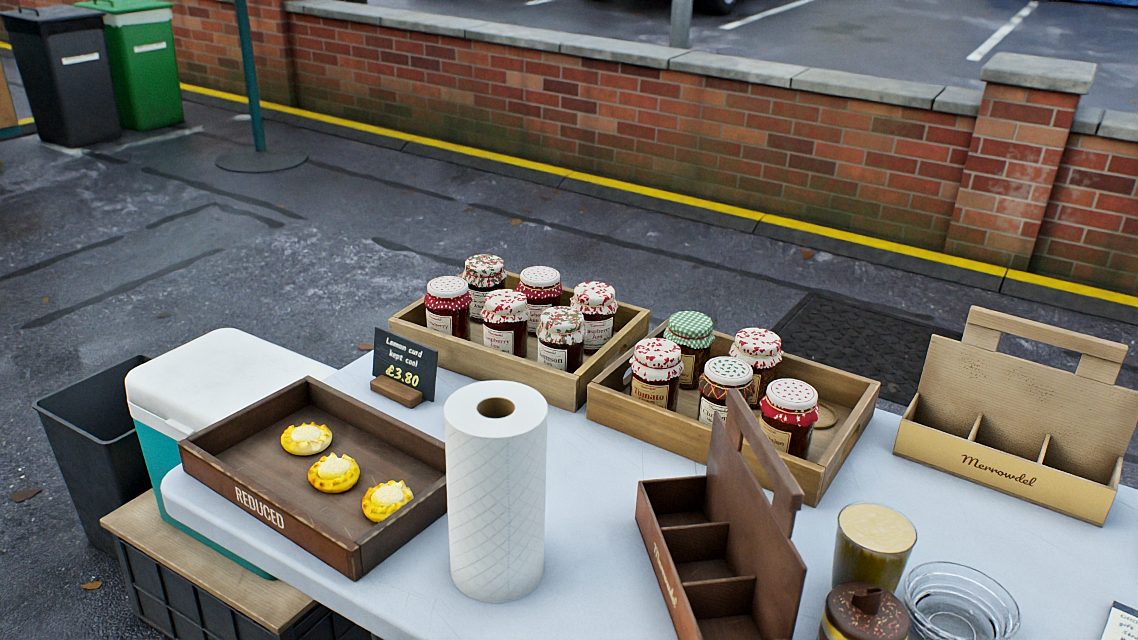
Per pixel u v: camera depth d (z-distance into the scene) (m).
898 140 3.715
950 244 3.714
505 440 0.889
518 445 0.898
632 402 1.260
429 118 5.042
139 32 4.908
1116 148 3.307
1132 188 3.331
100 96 4.826
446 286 1.455
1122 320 3.304
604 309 1.441
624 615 0.983
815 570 1.055
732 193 4.217
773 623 0.915
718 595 0.959
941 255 3.708
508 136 4.793
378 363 1.386
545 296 1.489
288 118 5.367
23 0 6.738
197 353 1.702
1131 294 3.473
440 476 1.182
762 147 4.047
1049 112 3.329
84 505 2.009
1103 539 1.120
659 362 1.264
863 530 0.947
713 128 4.139
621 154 4.460
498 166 4.652
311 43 5.305
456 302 1.445
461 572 0.992
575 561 1.056
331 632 1.707
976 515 1.154
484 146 4.909
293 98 5.536
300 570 1.035
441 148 4.854
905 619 0.891
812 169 3.962
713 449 1.077
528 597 1.003
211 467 1.126
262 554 1.067
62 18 4.520
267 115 5.438
